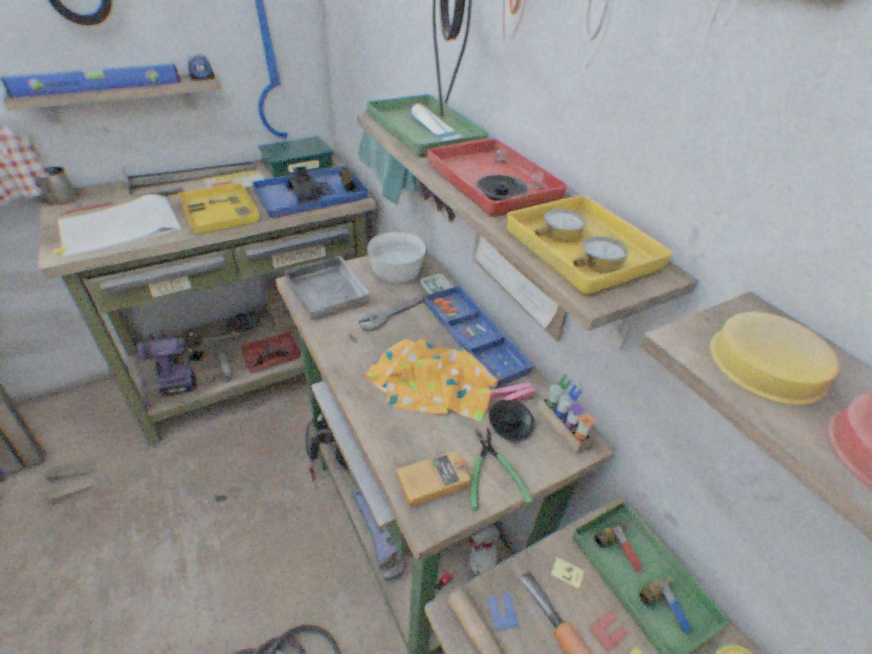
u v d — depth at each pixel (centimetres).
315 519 177.9
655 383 89.5
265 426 206.3
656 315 85.0
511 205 87.2
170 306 216.1
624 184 83.2
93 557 164.9
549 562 92.4
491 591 88.2
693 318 64.3
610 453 101.2
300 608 156.4
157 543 169.2
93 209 161.3
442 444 100.9
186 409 194.1
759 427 51.8
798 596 76.5
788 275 64.6
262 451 197.5
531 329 119.0
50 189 158.5
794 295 64.6
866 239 56.2
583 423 99.1
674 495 93.2
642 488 100.4
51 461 190.1
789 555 75.8
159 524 174.0
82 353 209.9
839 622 71.9
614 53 77.9
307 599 158.4
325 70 188.9
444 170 96.2
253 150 193.7
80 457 191.9
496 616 85.1
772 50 59.1
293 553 168.7
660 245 77.3
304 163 185.4
